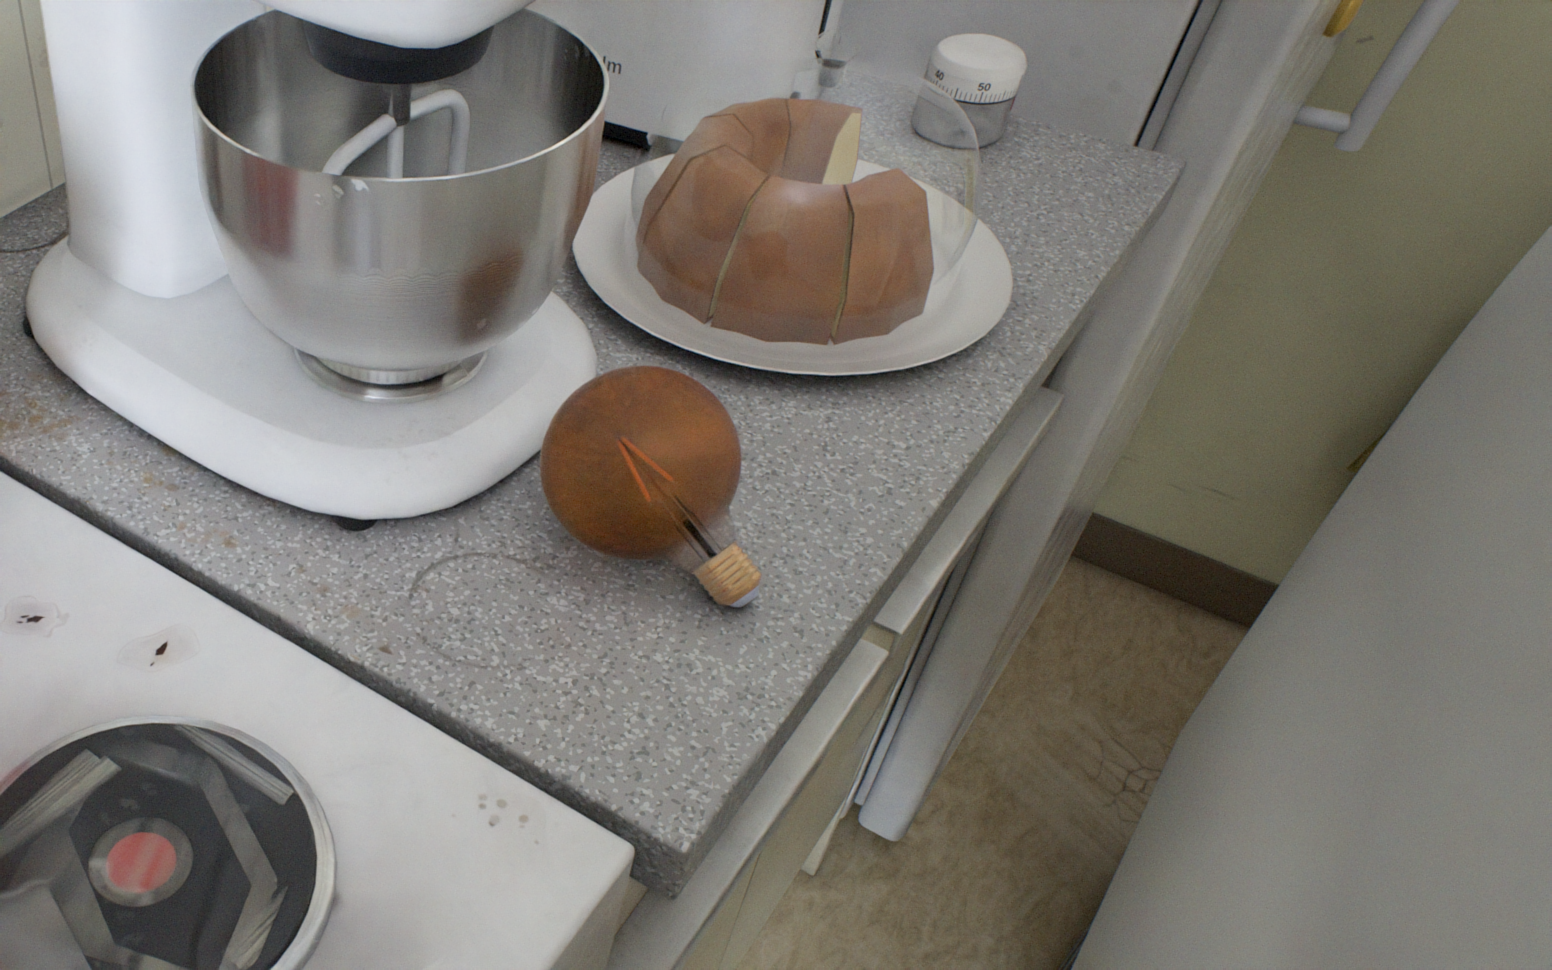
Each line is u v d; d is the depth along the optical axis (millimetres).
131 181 767
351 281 628
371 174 790
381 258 616
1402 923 244
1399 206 1500
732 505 718
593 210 909
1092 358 1122
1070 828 1640
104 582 687
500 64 737
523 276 648
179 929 537
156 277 802
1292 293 1605
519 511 719
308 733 614
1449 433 473
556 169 615
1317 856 323
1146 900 551
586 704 624
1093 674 1808
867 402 776
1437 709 296
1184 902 462
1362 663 393
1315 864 321
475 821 578
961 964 1519
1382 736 326
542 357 755
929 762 1477
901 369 796
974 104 951
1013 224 904
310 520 718
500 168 595
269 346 770
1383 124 1469
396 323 648
